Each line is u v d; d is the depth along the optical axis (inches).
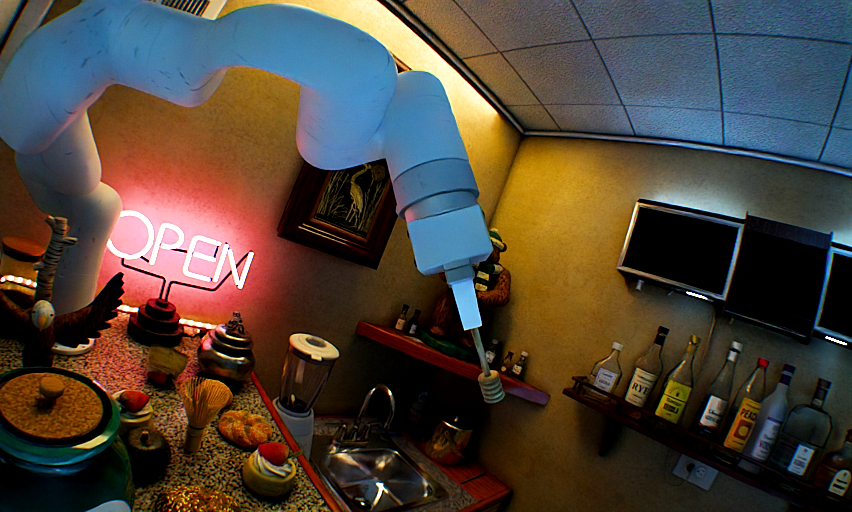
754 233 30.14
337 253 40.51
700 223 34.77
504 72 45.78
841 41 14.11
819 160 26.89
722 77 26.73
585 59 35.73
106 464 8.33
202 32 8.60
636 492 33.72
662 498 31.39
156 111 26.01
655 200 42.65
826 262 23.48
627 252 40.47
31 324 11.62
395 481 43.43
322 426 44.44
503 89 50.45
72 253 17.01
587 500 37.30
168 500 11.45
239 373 25.16
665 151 42.92
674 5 22.41
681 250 35.76
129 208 26.58
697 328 35.08
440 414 49.02
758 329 29.92
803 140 26.29
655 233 38.48
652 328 38.98
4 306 10.61
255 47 7.94
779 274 27.30
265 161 34.49
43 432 6.44
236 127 31.51
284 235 35.65
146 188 27.25
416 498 40.36
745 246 30.64
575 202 51.34
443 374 59.40
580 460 39.88
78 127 12.85
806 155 27.82
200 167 30.24
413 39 41.87
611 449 37.75
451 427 46.43
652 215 39.24
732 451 24.66
